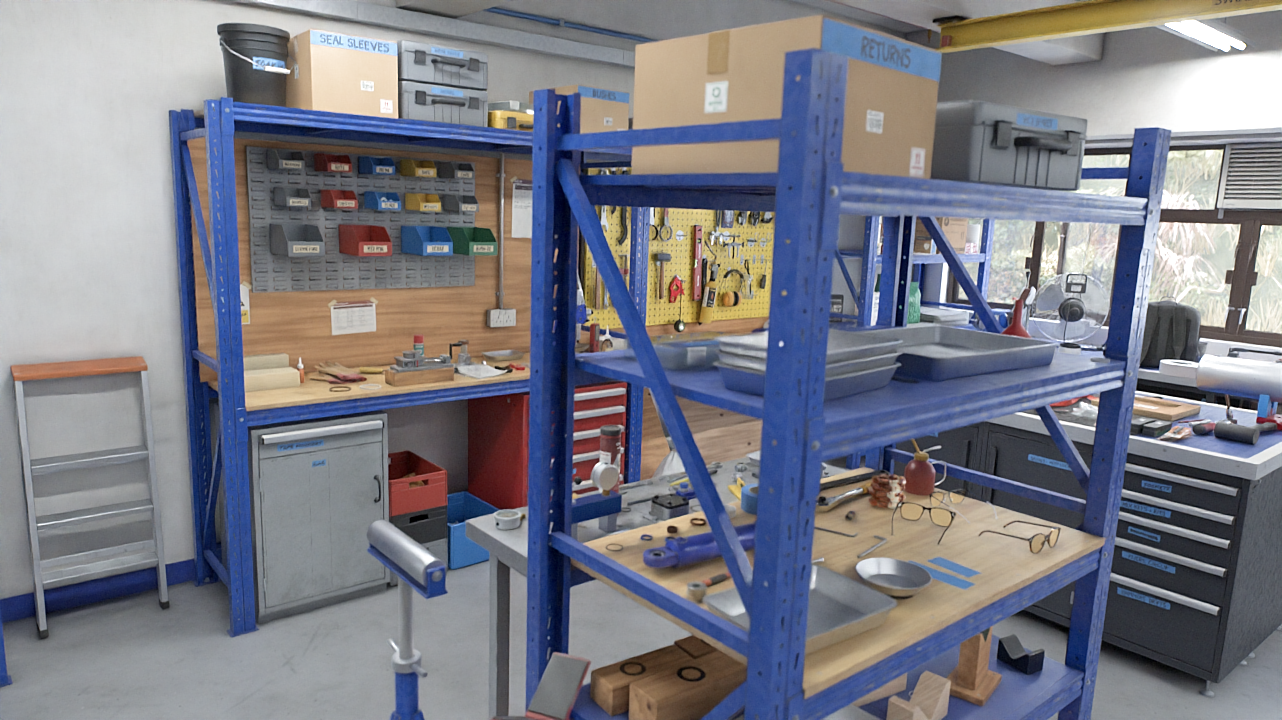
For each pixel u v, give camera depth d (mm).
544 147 1685
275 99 3257
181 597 3608
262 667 3093
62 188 3251
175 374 3599
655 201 1889
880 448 2587
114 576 3570
